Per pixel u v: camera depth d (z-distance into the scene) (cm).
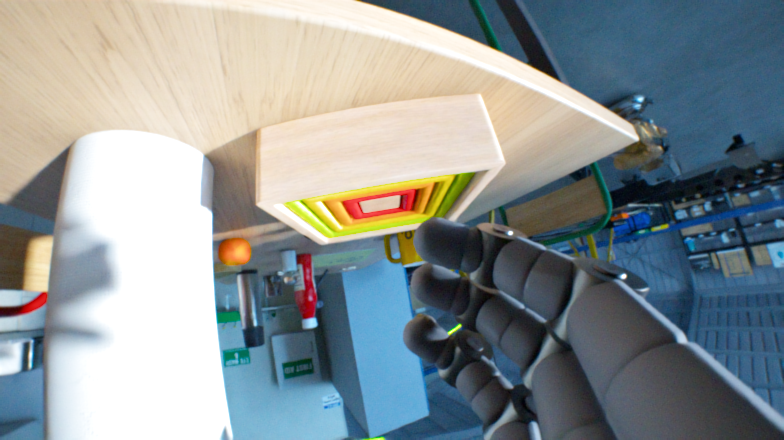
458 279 6.5
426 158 16.5
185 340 13.8
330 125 17.1
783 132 216.8
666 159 133.4
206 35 9.7
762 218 422.1
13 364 87.1
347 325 157.8
